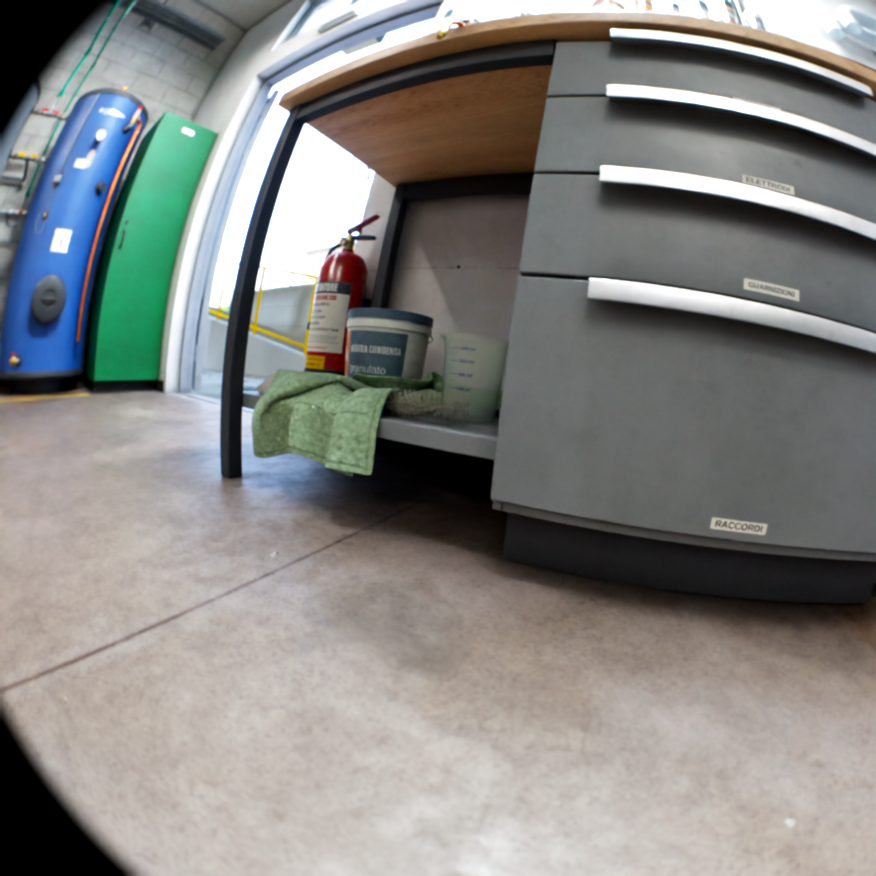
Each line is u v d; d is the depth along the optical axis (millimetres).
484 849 126
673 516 439
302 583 385
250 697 195
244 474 697
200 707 158
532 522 546
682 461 432
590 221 436
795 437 394
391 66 488
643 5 660
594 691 295
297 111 557
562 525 535
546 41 423
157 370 1619
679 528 438
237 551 404
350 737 197
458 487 906
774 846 100
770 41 296
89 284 1076
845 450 376
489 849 127
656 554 505
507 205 1028
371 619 356
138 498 424
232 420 644
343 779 157
